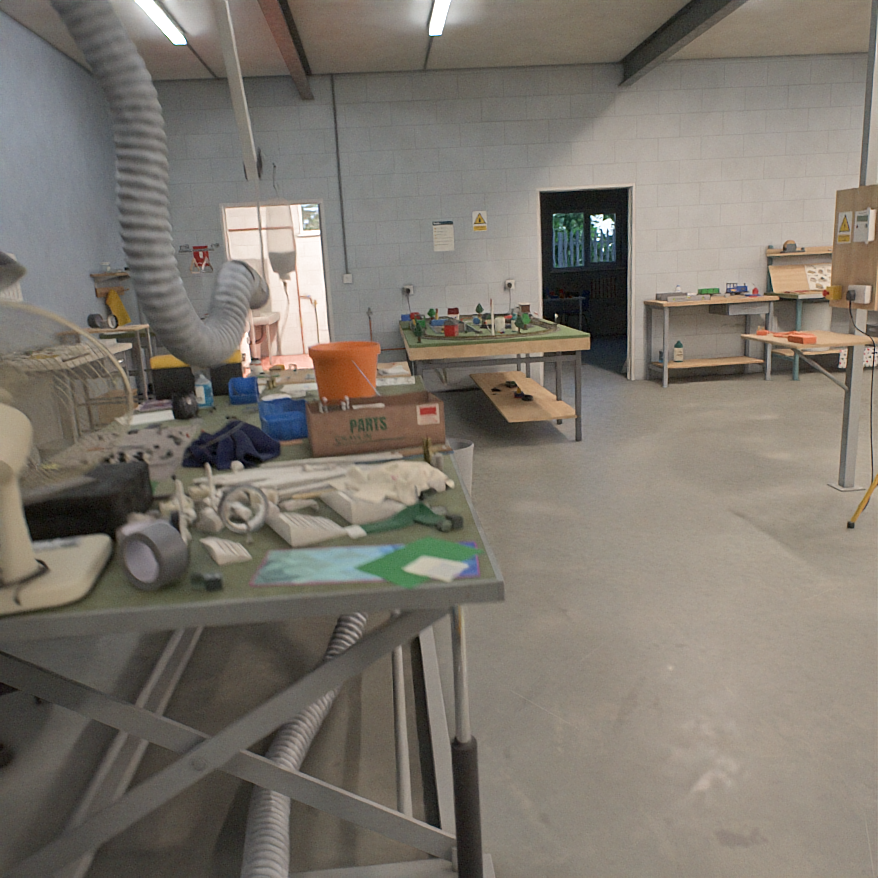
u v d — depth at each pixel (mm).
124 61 1399
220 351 1742
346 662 1502
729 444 5351
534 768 2063
